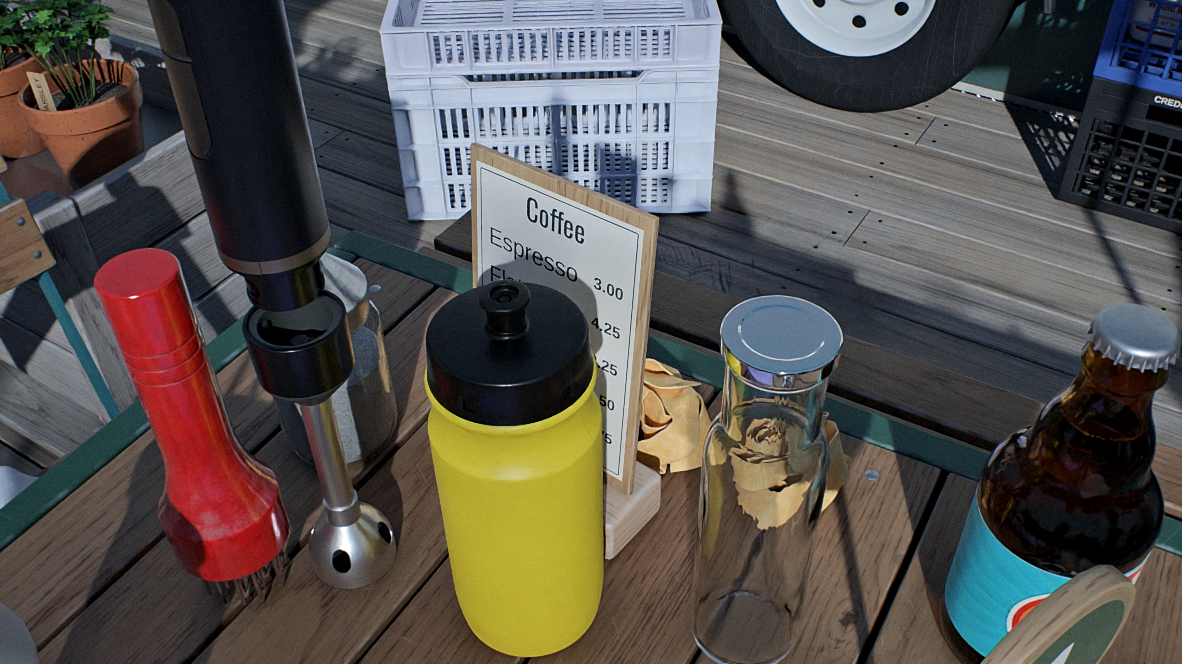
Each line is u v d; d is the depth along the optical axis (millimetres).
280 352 451
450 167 2269
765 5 2377
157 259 439
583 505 463
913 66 2261
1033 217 2111
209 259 1262
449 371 412
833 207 2147
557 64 1929
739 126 2399
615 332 513
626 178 2093
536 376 408
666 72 1944
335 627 540
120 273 432
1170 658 517
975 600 483
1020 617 465
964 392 1074
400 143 2012
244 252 418
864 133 2369
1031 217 2111
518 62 1928
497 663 523
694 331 1153
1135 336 394
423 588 558
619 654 526
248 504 506
